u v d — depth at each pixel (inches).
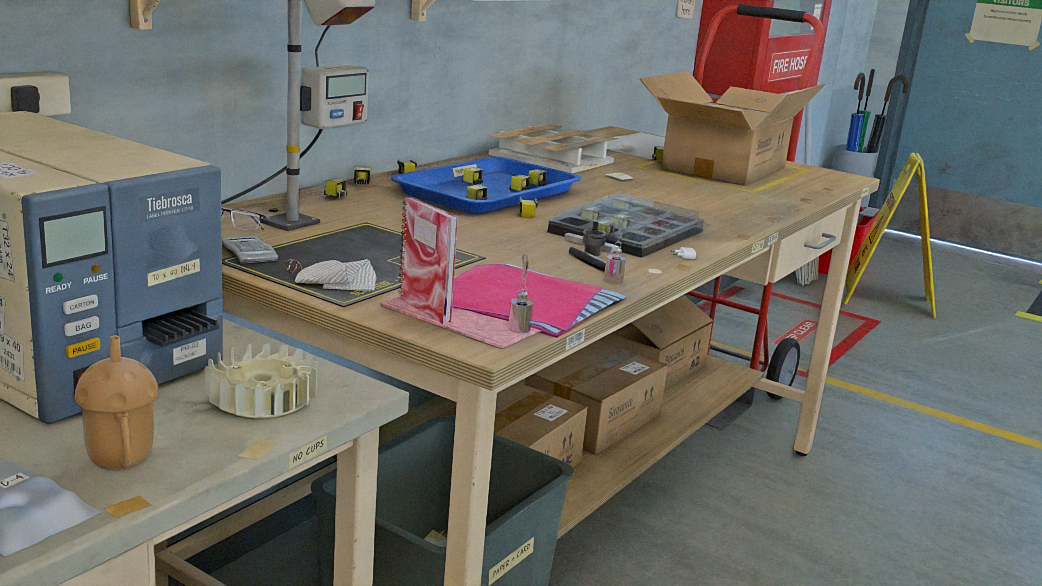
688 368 111.40
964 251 201.71
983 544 99.38
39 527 37.90
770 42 133.51
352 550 54.02
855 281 163.22
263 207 74.83
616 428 95.06
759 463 111.15
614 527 96.60
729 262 74.37
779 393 113.46
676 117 97.34
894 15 195.49
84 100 64.31
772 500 103.88
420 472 76.17
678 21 129.27
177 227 48.26
